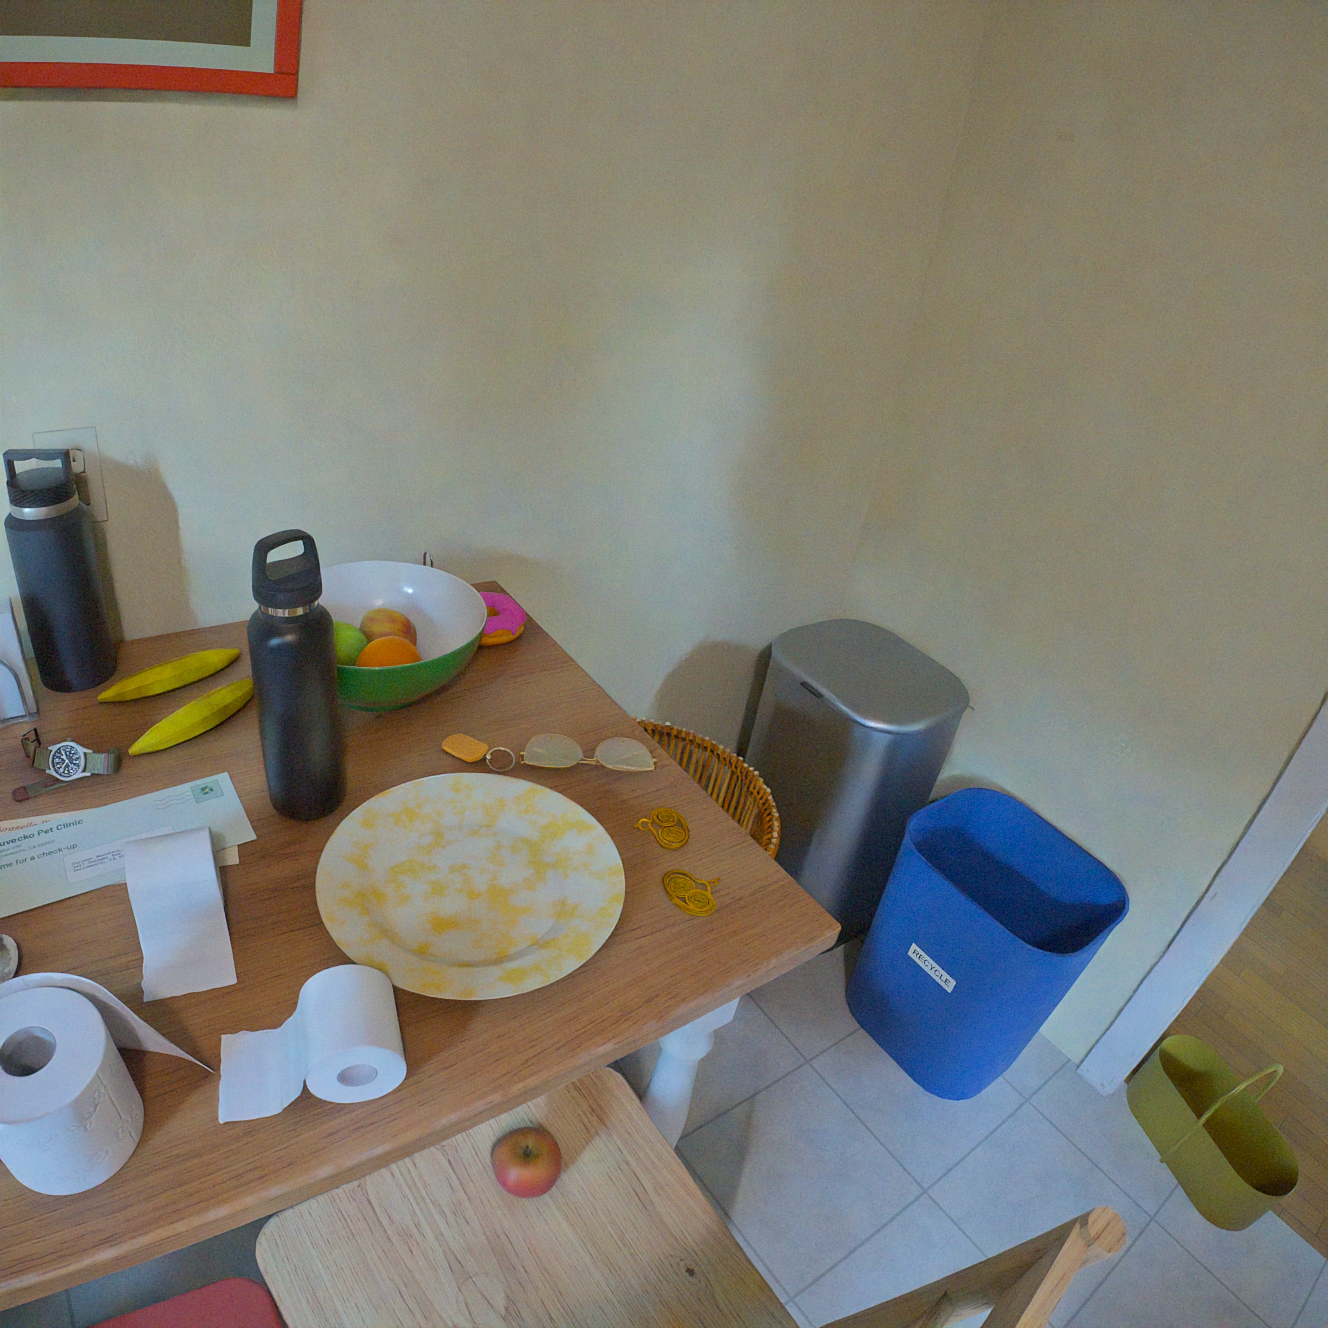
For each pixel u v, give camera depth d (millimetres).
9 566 822
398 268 930
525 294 1042
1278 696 1084
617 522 1328
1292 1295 1055
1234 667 1134
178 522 924
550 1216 729
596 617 1404
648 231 1094
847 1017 1520
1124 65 1056
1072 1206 1208
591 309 1109
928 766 1471
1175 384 1128
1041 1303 332
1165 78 1014
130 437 843
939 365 1471
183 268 790
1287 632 1060
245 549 992
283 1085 506
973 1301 428
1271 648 1083
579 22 887
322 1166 472
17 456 719
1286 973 1733
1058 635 1380
